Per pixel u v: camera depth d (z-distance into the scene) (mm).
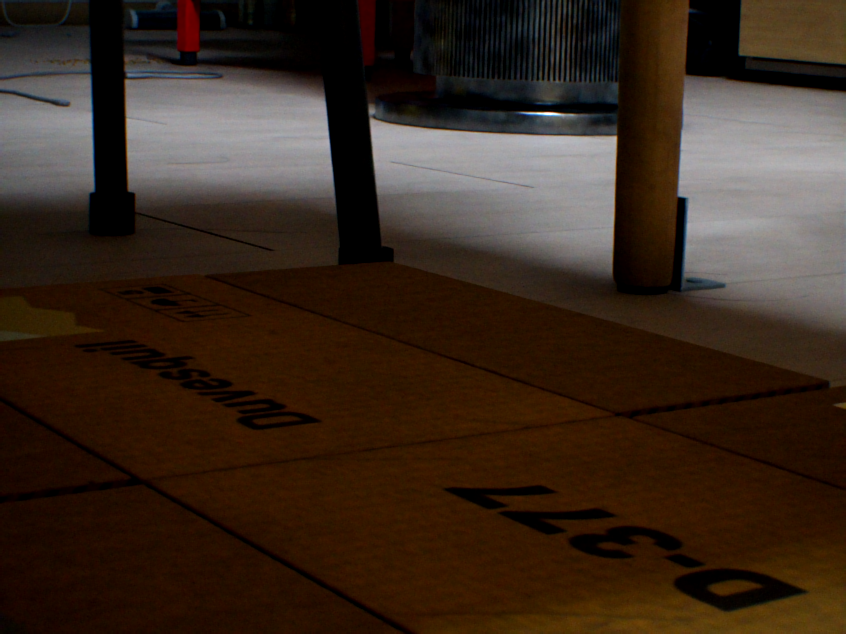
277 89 2290
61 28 4454
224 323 605
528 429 477
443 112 1757
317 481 423
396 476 429
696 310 829
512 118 1733
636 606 345
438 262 945
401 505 406
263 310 630
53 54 3097
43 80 2374
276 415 484
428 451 452
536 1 1748
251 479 423
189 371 532
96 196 1004
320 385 520
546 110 1760
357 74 814
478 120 1741
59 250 949
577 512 405
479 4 1763
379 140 1624
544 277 908
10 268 888
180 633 323
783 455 458
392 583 354
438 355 565
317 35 4004
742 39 2809
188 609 335
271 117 1848
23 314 609
